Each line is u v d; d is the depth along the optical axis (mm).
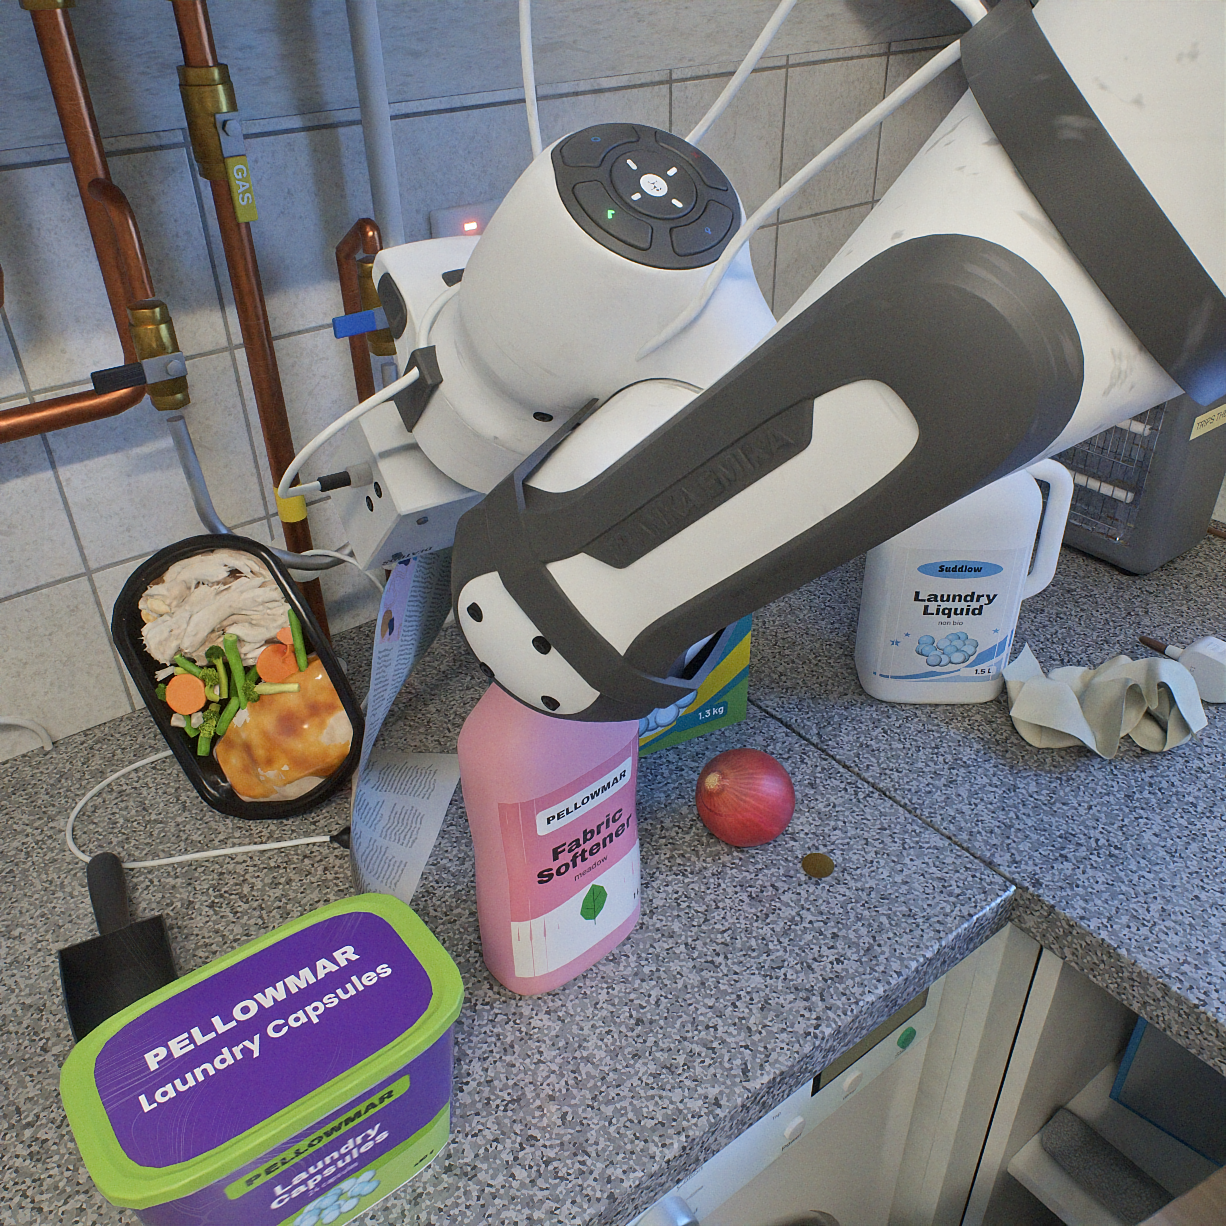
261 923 745
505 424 461
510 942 660
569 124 959
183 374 721
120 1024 541
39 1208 583
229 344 859
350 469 531
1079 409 251
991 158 240
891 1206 1059
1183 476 1022
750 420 281
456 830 817
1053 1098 1006
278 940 583
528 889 637
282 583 774
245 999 551
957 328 241
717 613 330
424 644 812
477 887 666
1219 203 220
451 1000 547
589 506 334
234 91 789
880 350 251
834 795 841
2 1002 695
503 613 376
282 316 876
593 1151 604
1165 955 708
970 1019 864
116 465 846
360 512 567
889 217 258
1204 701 929
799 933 729
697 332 390
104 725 931
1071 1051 972
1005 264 237
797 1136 791
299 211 848
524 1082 640
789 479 285
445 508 544
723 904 751
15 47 700
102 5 718
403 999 549
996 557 847
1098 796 834
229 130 712
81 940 736
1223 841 792
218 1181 488
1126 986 716
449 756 878
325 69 821
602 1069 647
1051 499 862
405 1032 534
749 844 769
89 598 878
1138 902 746
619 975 703
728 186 394
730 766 761
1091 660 982
